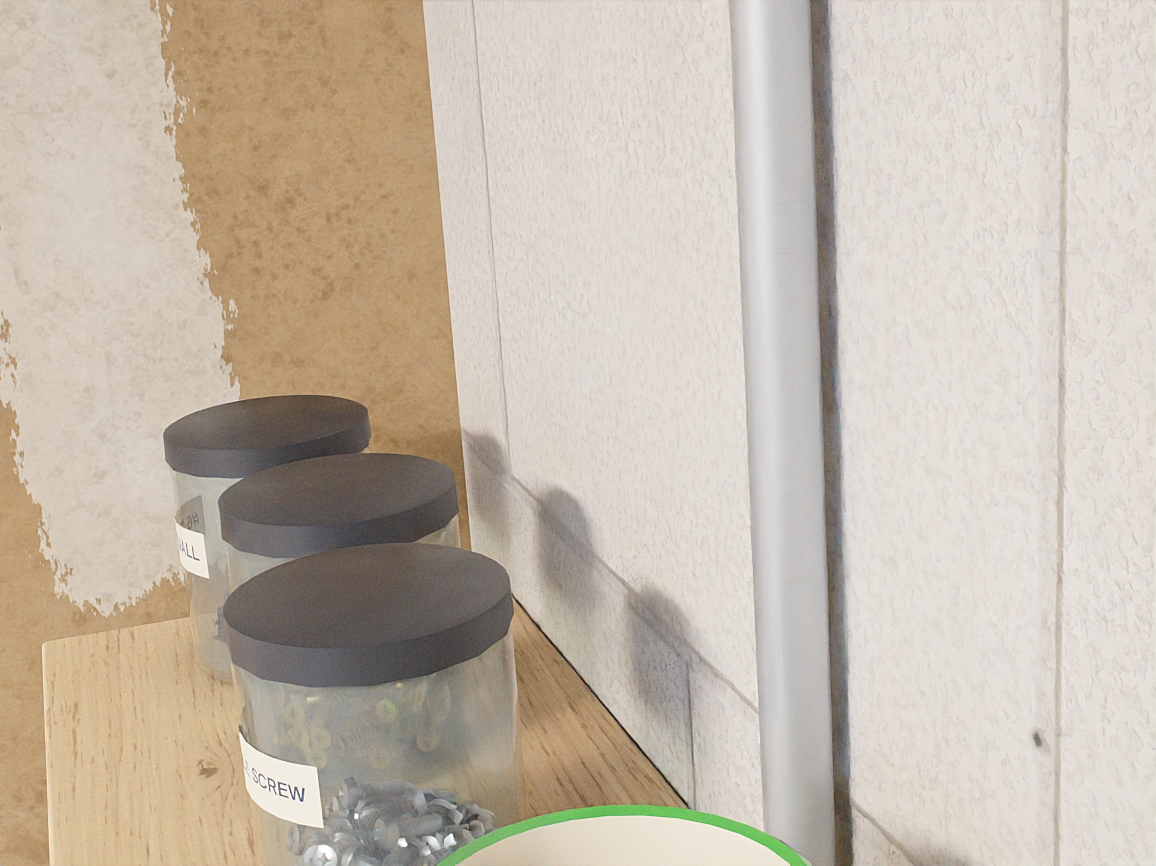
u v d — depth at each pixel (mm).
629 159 512
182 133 726
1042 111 299
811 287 382
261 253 749
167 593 772
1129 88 274
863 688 406
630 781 563
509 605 474
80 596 760
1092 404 297
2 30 695
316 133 743
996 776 350
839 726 423
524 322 658
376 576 485
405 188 761
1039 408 314
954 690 362
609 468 578
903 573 377
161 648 707
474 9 661
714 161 448
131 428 749
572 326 596
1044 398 311
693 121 458
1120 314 285
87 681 678
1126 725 301
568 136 568
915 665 378
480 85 669
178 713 642
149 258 734
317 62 736
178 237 736
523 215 636
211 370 754
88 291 730
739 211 382
